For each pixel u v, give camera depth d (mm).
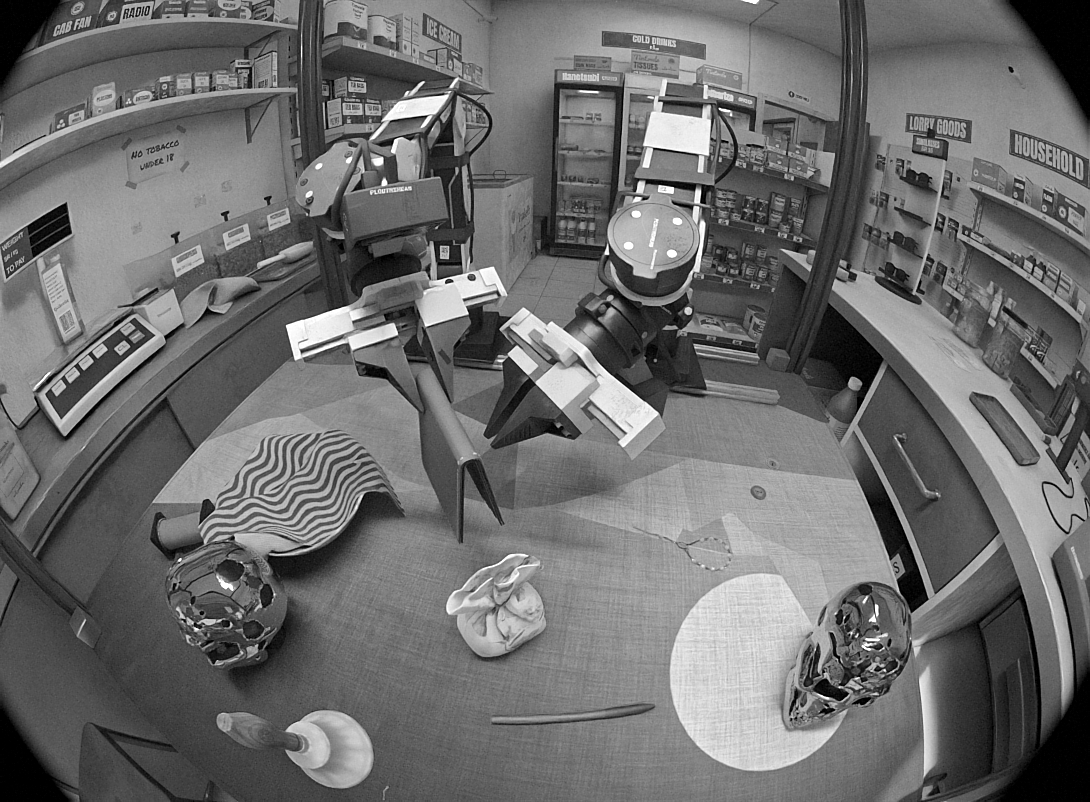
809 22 1648
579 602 353
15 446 167
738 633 310
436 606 345
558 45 2863
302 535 362
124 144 461
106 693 201
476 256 2667
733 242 2118
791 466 499
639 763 214
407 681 276
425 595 354
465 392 638
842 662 178
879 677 148
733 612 330
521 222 2988
